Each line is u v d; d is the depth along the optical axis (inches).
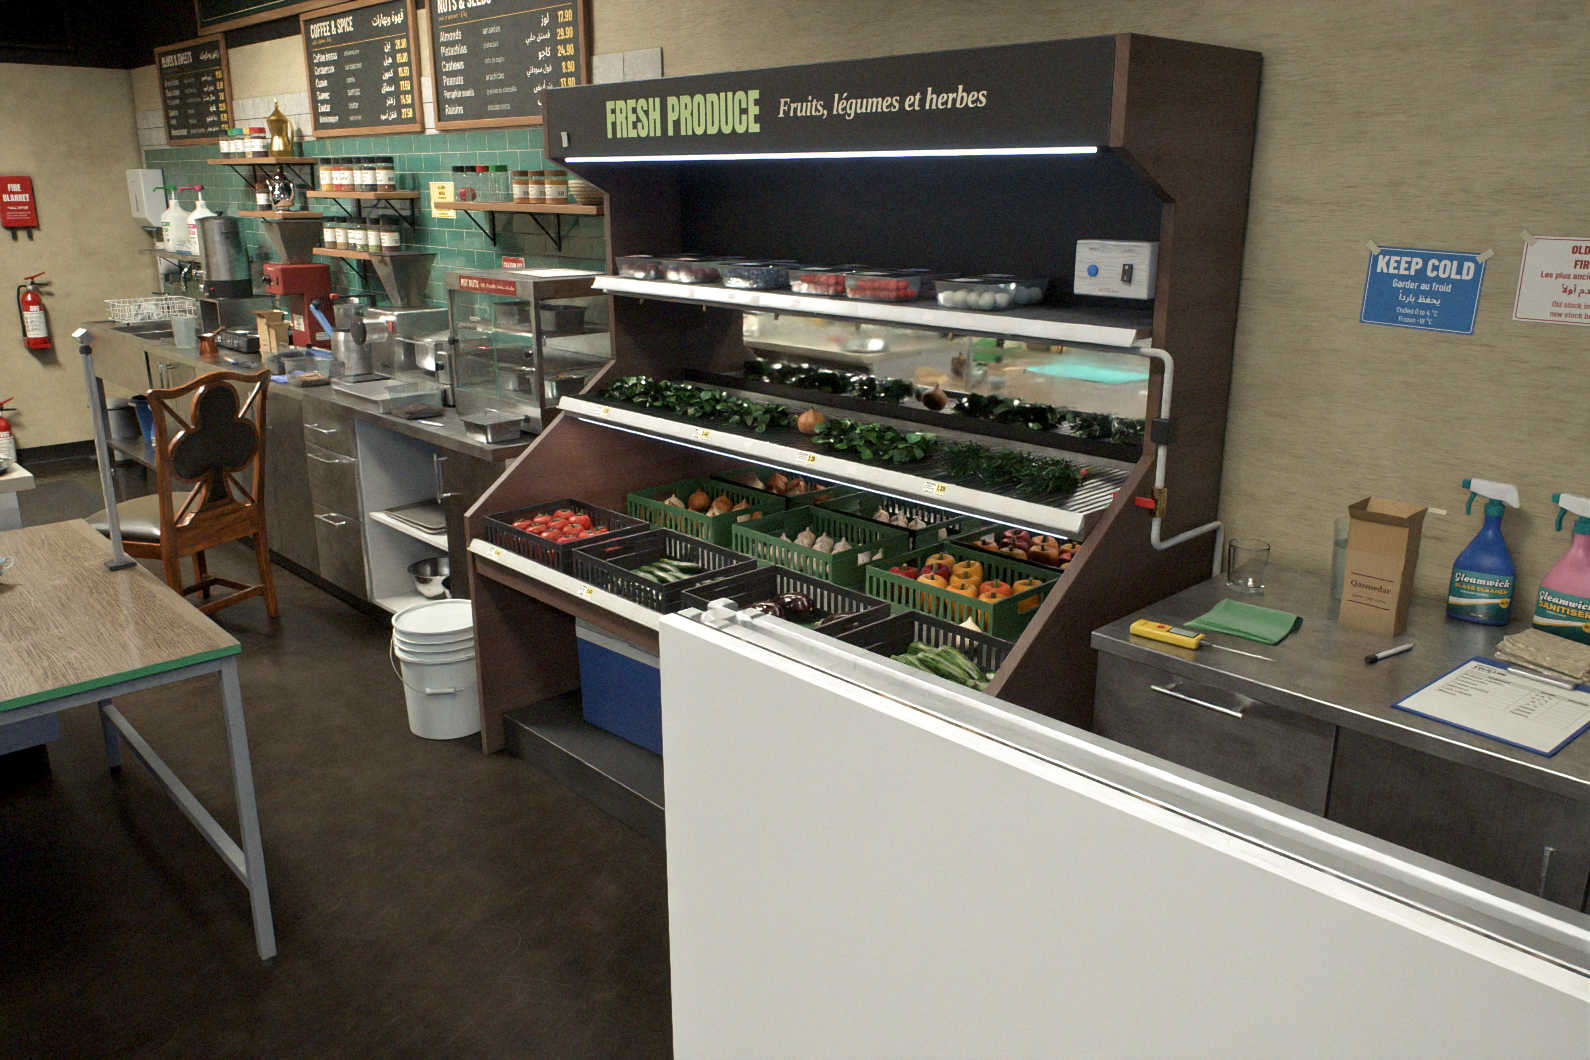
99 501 258.71
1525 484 87.84
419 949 108.75
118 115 292.09
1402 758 73.68
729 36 139.10
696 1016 14.89
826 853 12.46
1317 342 96.82
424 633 144.51
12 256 282.79
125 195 296.49
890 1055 12.34
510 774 140.67
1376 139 90.73
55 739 140.47
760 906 13.48
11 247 282.30
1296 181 95.61
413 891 117.59
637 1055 95.60
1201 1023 9.51
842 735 11.93
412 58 190.50
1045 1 108.70
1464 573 88.56
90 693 91.97
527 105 170.55
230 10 239.34
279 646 179.16
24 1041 97.16
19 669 93.26
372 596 185.76
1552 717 73.08
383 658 174.68
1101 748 10.64
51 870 121.17
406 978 104.80
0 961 107.09
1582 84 80.75
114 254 297.37
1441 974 8.05
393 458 182.89
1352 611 87.94
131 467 290.17
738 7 137.14
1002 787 10.54
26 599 108.77
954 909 11.26
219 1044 96.82
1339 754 76.56
